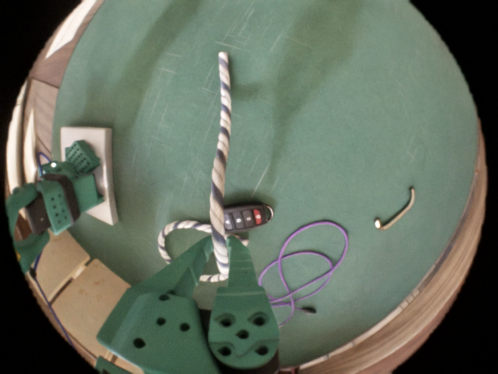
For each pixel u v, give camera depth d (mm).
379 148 159
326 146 165
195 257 87
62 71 145
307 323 265
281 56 141
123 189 198
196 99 160
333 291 228
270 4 121
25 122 181
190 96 160
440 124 132
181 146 176
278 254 208
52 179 90
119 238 228
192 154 178
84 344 73
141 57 146
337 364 286
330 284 223
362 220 186
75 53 134
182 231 208
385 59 124
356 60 132
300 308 245
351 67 136
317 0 111
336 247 200
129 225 216
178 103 162
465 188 147
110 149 178
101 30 126
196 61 148
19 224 228
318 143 164
